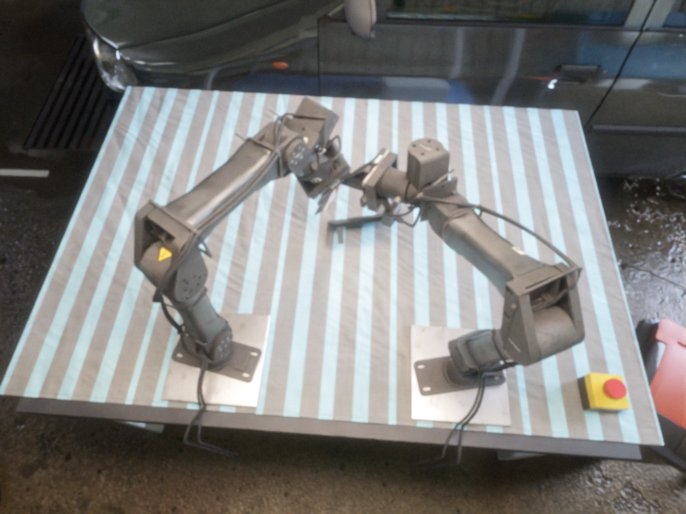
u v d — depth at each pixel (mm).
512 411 906
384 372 942
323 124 707
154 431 1634
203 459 1665
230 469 1648
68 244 1088
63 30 2866
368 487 1622
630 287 2011
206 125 1278
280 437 1702
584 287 1039
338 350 964
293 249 1084
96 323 991
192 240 544
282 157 655
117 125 1276
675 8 1979
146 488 1617
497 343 656
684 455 1262
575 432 887
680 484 1632
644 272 2048
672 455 1271
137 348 964
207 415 902
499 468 1654
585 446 877
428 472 1646
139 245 586
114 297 1021
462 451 1682
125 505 1591
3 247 2096
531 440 882
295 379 934
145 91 1343
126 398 914
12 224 2157
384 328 989
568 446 877
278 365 948
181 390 910
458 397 906
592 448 876
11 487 1617
